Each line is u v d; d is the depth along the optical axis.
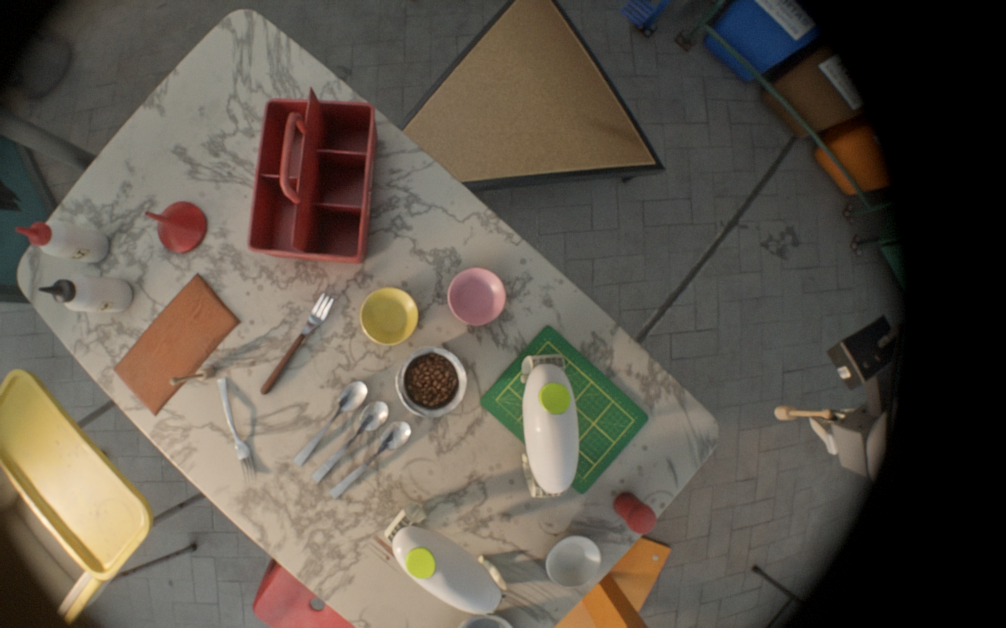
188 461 0.687
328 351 0.694
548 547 0.681
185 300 0.694
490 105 1.275
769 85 1.355
